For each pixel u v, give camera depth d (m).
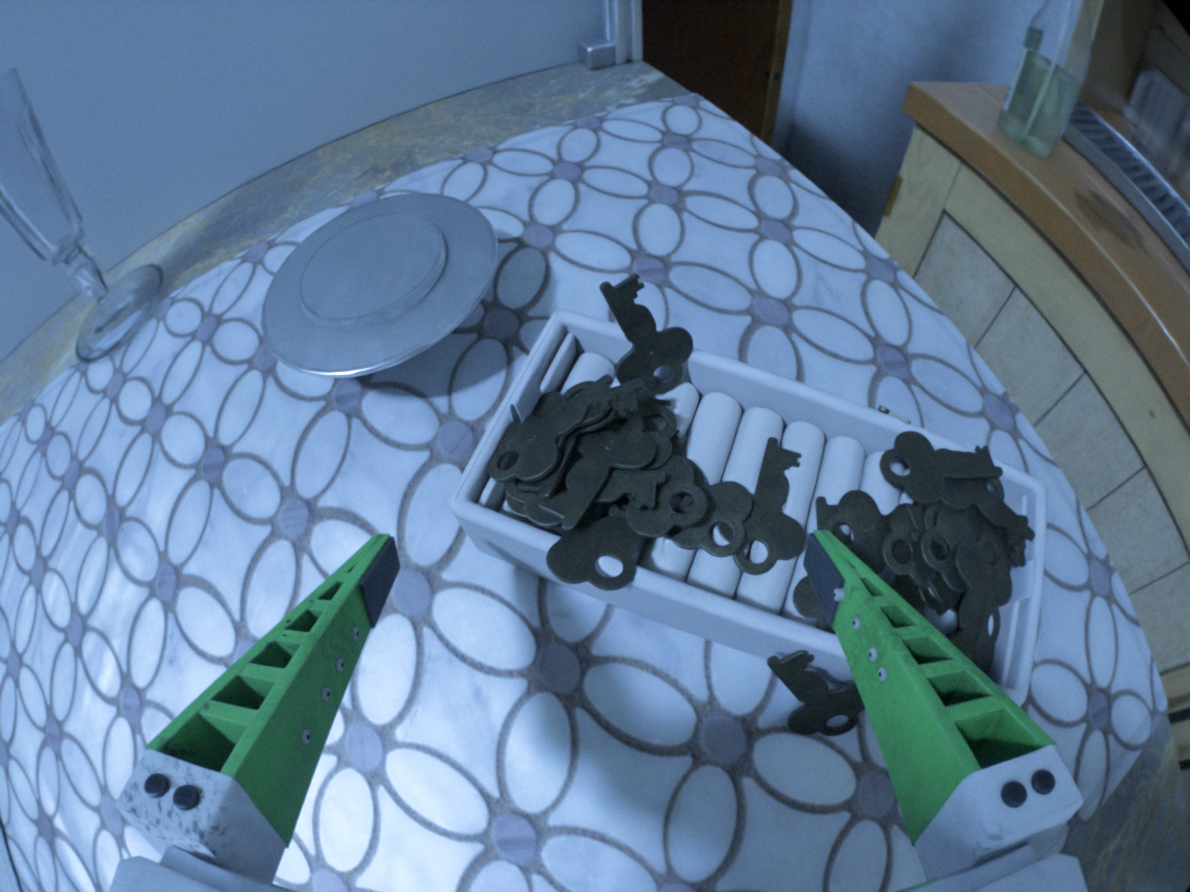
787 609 0.142
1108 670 0.134
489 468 0.152
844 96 1.053
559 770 0.145
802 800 0.135
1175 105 0.301
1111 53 0.305
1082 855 0.102
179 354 0.228
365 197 0.266
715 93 0.629
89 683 0.156
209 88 0.227
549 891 0.128
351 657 0.101
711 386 0.172
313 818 0.138
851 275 0.221
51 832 0.121
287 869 0.129
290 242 0.256
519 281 0.227
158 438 0.206
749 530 0.148
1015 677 0.115
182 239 0.276
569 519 0.138
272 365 0.218
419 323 0.178
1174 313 0.234
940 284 0.470
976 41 0.634
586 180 0.257
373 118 0.304
